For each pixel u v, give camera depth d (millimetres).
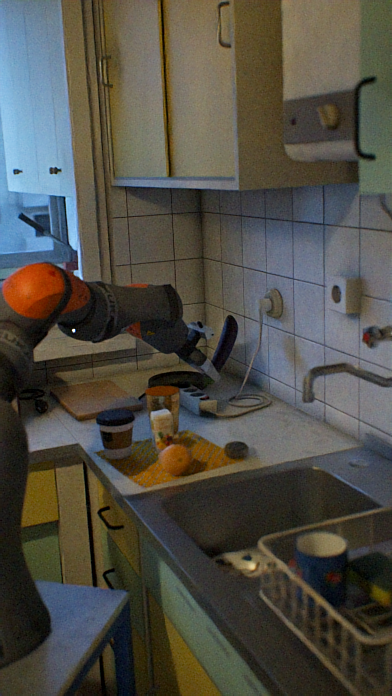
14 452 1256
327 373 1447
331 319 1910
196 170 1847
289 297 2089
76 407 2159
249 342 2351
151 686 1708
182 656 1495
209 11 1672
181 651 1497
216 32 1655
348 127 1307
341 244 1827
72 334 1754
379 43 1118
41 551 2023
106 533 1899
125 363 2564
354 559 1231
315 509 1727
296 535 1738
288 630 1142
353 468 1700
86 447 1901
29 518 1948
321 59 1365
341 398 1915
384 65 1114
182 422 2050
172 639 1541
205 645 1344
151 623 1666
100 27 2324
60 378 2489
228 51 1615
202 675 1401
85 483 2169
